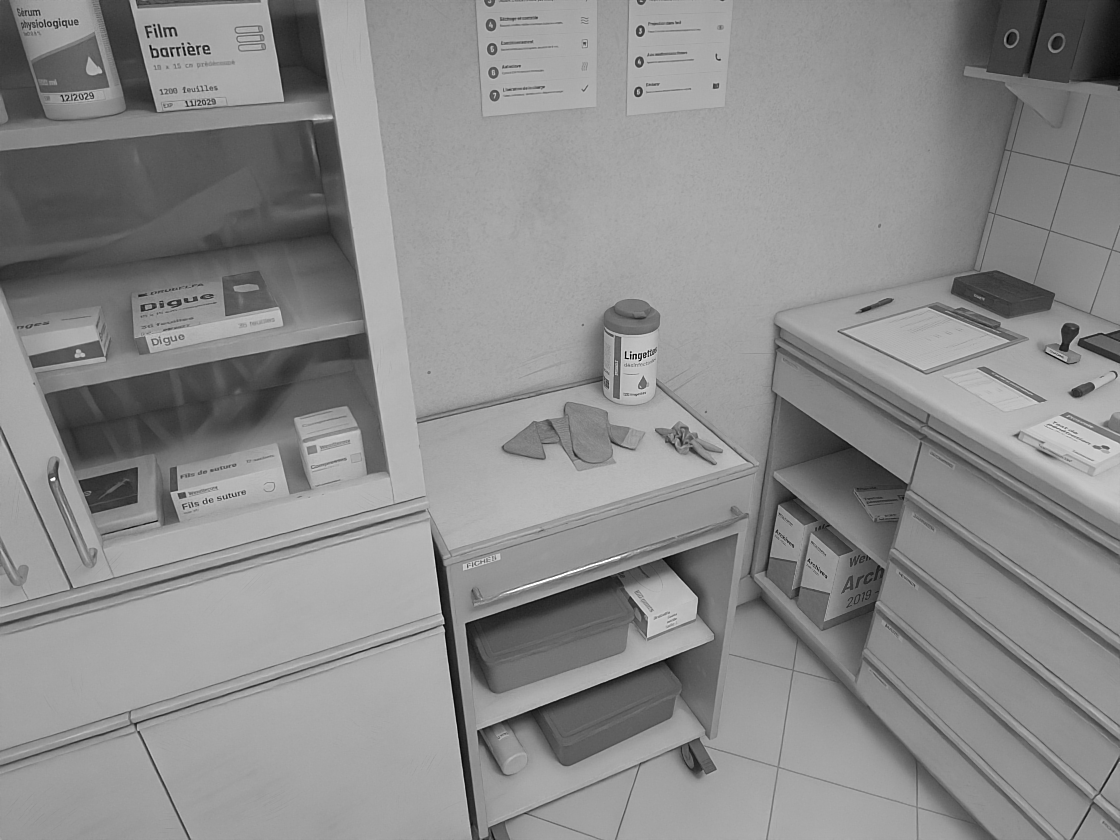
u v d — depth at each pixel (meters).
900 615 1.603
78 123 0.721
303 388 1.310
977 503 1.358
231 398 1.284
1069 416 1.287
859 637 1.925
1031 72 1.405
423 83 1.202
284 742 1.155
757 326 1.735
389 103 1.195
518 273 1.426
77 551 0.844
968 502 1.376
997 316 1.698
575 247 1.450
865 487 1.865
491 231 1.365
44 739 0.979
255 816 1.203
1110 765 1.222
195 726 1.071
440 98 1.224
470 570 1.166
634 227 1.483
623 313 1.435
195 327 0.869
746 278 1.657
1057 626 1.260
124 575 0.926
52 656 0.931
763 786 1.707
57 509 0.851
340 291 1.012
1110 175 1.595
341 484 1.001
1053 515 1.233
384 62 1.165
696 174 1.485
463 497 1.260
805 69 1.477
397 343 0.930
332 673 1.131
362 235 0.853
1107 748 1.221
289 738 1.156
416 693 1.223
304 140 1.160
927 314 1.701
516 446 1.363
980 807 1.507
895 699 1.674
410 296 1.359
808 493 1.874
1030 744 1.350
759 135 1.503
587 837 1.613
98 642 0.948
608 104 1.345
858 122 1.588
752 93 1.453
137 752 1.051
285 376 1.321
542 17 1.228
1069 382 1.430
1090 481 1.158
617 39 1.298
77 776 1.027
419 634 1.169
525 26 1.224
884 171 1.679
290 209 1.198
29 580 0.875
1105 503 1.122
